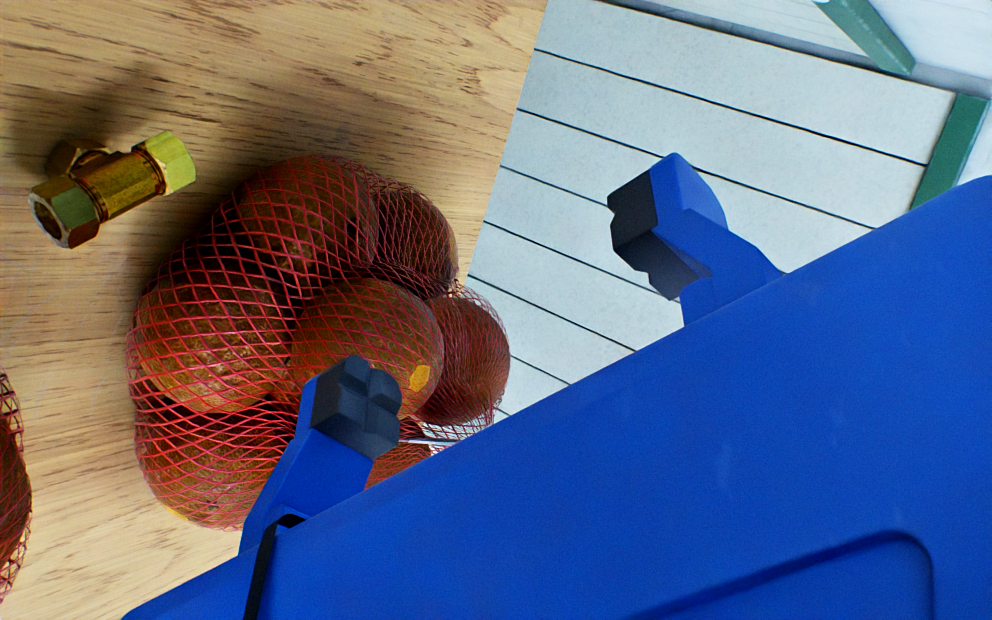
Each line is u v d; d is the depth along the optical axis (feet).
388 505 0.482
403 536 0.461
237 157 1.515
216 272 1.387
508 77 2.078
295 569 0.511
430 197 2.007
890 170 3.907
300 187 1.445
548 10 4.697
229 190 1.529
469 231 2.192
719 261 0.445
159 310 1.355
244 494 1.488
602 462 0.395
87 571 1.594
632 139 4.509
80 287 1.363
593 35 4.577
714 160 4.303
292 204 1.434
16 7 1.133
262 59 1.480
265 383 1.413
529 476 0.421
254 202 1.458
